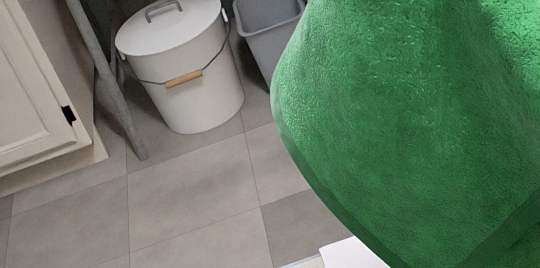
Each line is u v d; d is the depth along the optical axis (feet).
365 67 1.096
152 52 7.922
